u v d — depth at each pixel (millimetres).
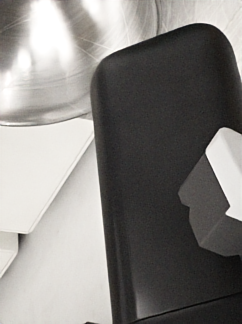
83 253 934
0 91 577
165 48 170
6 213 1004
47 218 1080
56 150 894
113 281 147
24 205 993
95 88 174
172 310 137
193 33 170
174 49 169
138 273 144
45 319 1029
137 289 142
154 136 158
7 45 580
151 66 169
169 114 160
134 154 158
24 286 1135
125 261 146
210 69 162
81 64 579
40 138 869
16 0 570
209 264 139
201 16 614
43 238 1084
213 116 155
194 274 139
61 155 904
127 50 175
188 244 143
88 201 942
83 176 970
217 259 139
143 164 156
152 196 151
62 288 985
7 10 572
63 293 979
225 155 126
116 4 549
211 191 127
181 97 161
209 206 126
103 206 158
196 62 164
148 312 139
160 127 159
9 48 581
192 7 604
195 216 128
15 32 579
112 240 151
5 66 581
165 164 154
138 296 141
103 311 853
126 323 140
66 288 971
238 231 125
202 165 131
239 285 135
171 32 173
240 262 137
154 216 149
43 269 1065
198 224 127
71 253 972
